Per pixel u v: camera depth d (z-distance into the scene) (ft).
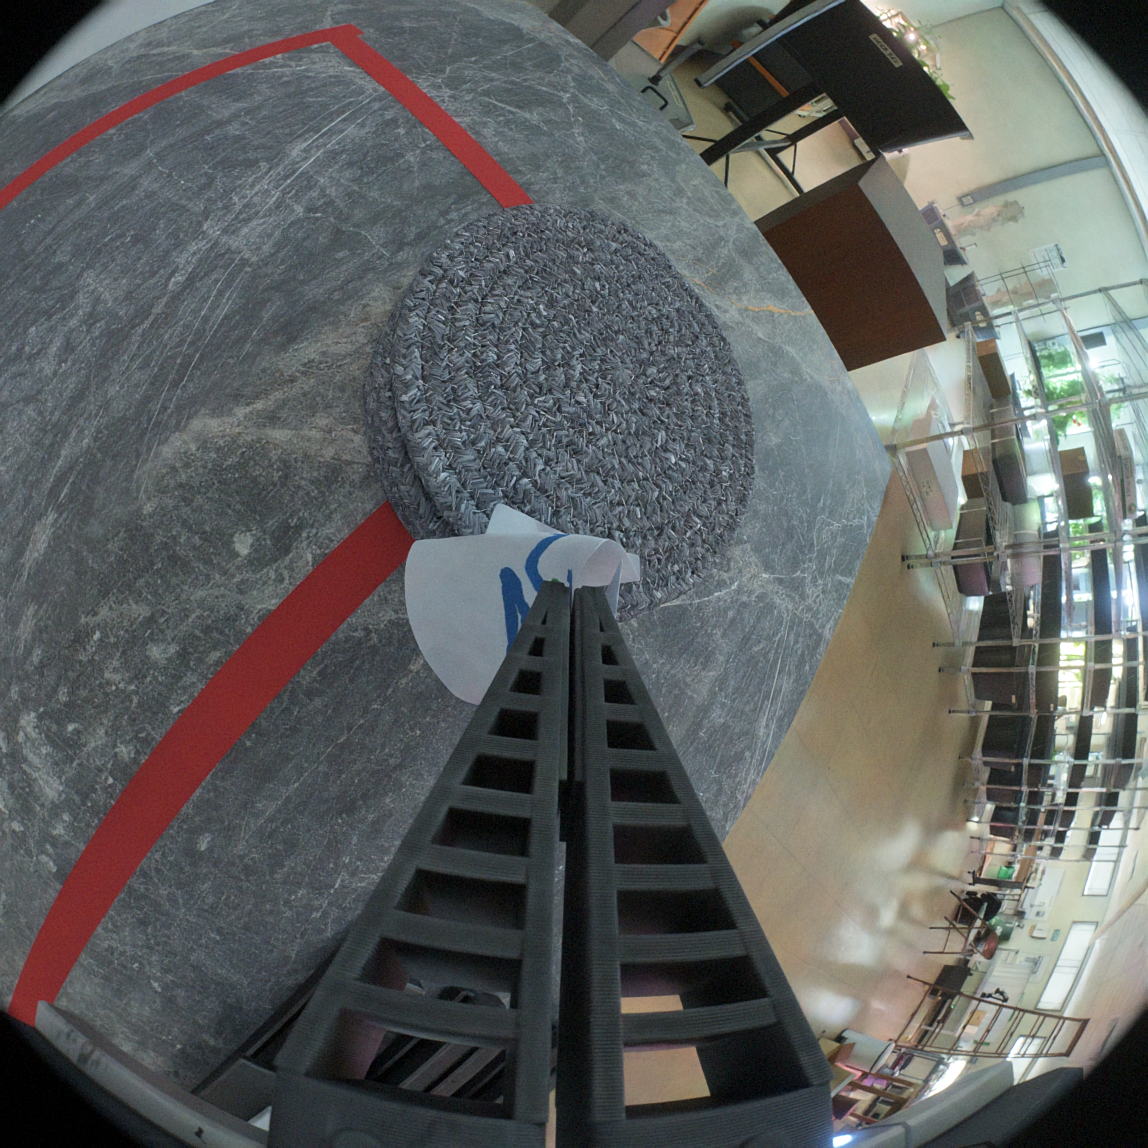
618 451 0.641
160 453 0.472
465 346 0.540
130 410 0.446
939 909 9.318
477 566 0.382
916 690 7.007
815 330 1.291
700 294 1.012
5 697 0.308
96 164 0.338
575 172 0.861
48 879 0.282
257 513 0.542
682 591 0.679
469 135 0.732
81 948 0.274
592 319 0.640
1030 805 7.735
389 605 0.625
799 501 1.120
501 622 0.374
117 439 0.436
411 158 0.669
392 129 0.648
